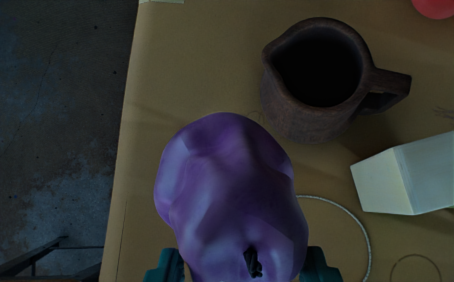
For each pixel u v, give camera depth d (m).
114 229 0.627
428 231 0.593
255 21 0.646
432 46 0.624
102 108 1.585
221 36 0.647
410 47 0.626
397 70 0.623
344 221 0.602
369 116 0.618
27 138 1.589
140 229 0.619
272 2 0.648
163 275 0.204
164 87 0.643
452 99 0.613
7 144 1.591
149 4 0.661
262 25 0.645
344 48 0.495
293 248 0.203
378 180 0.479
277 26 0.643
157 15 0.658
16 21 1.650
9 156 1.585
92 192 1.548
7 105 1.610
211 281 0.210
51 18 1.642
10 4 1.660
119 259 0.616
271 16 0.646
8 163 1.582
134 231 0.619
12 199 1.564
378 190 0.490
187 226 0.208
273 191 0.211
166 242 0.614
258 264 0.197
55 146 1.578
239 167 0.216
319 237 0.601
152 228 0.618
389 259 0.592
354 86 0.533
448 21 0.627
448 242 0.590
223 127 0.276
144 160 0.631
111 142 1.567
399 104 0.617
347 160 0.612
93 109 1.587
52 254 1.530
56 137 1.582
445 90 0.615
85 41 1.621
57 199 1.553
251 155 0.225
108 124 1.576
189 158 0.260
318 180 0.611
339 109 0.447
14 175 1.575
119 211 0.626
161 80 0.644
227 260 0.209
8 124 1.601
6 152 1.588
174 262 0.217
